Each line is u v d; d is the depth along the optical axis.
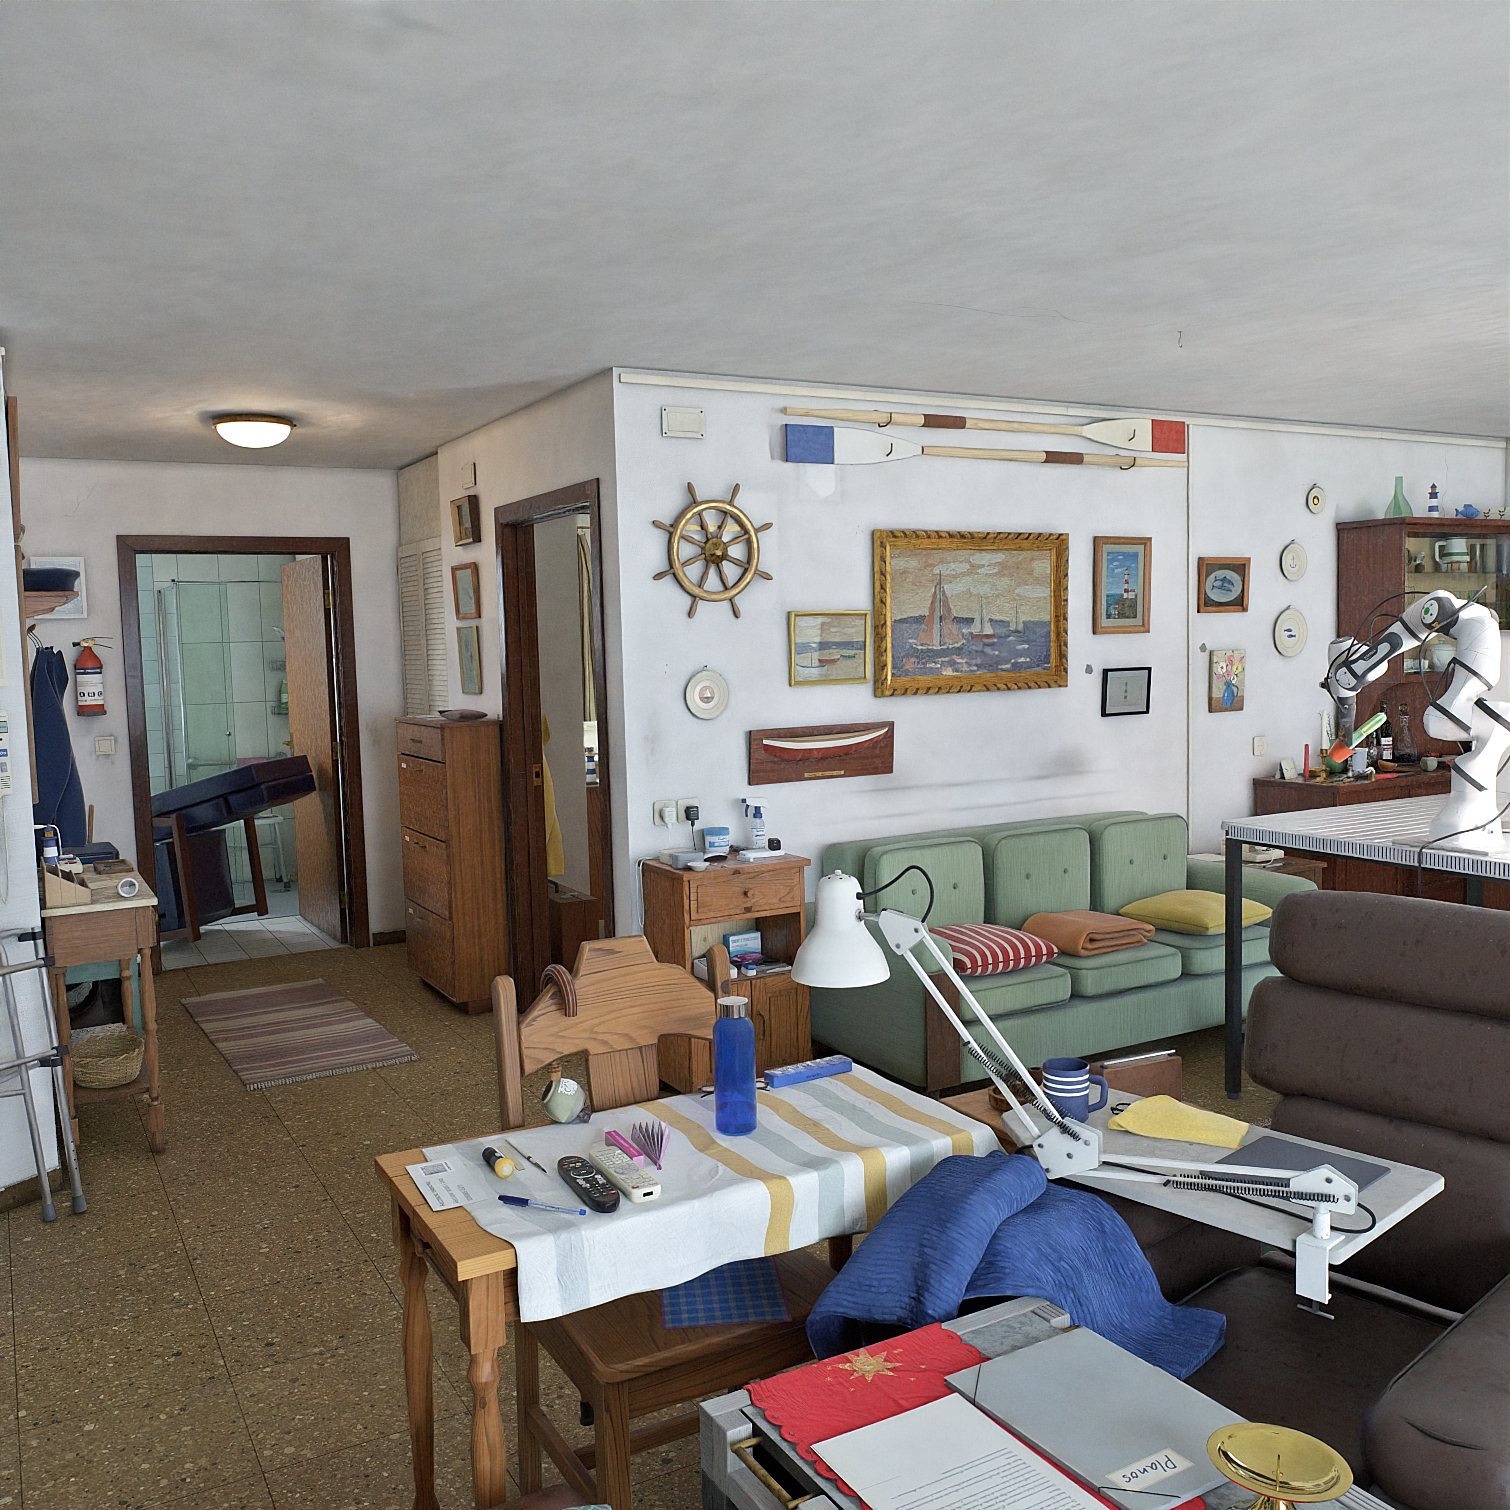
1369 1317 2.138
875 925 4.501
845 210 2.939
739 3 1.964
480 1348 1.928
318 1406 2.805
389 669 7.092
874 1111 2.436
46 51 2.055
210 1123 4.511
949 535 5.203
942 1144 2.282
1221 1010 4.909
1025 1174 2.070
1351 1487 1.497
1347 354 4.659
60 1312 3.234
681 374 4.676
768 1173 2.166
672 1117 2.433
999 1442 1.593
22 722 3.859
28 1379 2.936
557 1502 1.843
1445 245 3.329
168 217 2.859
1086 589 5.623
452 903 5.693
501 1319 1.941
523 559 5.627
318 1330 3.120
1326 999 2.384
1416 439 6.564
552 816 6.035
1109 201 2.923
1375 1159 2.158
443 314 3.766
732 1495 1.635
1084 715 5.658
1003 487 5.381
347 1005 5.928
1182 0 1.990
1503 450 6.929
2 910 3.816
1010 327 4.115
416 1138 4.326
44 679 4.927
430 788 5.803
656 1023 2.561
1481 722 3.747
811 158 2.613
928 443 5.194
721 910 4.480
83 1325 3.169
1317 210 3.022
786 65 2.183
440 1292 3.289
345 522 6.938
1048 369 4.795
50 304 3.538
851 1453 1.579
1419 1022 2.264
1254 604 6.111
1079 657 5.626
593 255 3.231
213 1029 5.605
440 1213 2.049
